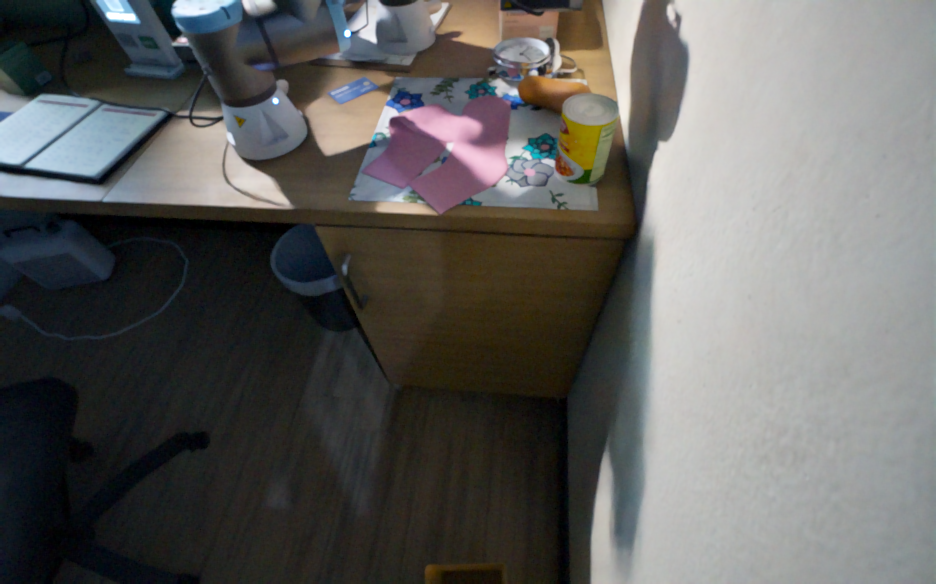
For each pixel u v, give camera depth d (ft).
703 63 1.317
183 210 2.183
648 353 1.664
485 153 2.218
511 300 2.528
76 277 4.901
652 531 1.486
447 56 2.854
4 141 2.463
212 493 3.680
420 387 4.134
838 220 0.725
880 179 0.648
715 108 1.215
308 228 4.160
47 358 4.547
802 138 0.831
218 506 3.618
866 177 0.673
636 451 1.726
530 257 2.186
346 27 2.035
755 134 0.998
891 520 0.595
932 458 0.545
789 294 0.839
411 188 2.116
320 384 4.206
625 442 1.888
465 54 2.856
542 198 2.026
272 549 3.415
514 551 3.318
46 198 2.236
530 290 2.423
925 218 0.574
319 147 2.354
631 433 1.810
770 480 0.860
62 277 4.857
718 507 1.054
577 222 1.942
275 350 4.451
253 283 4.975
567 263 2.191
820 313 0.752
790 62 0.886
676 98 1.531
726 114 1.147
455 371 3.458
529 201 2.020
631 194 2.016
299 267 4.333
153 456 3.486
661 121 1.682
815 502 0.736
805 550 0.753
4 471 2.364
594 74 2.632
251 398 4.161
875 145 0.661
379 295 2.648
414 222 2.066
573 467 3.171
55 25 3.467
